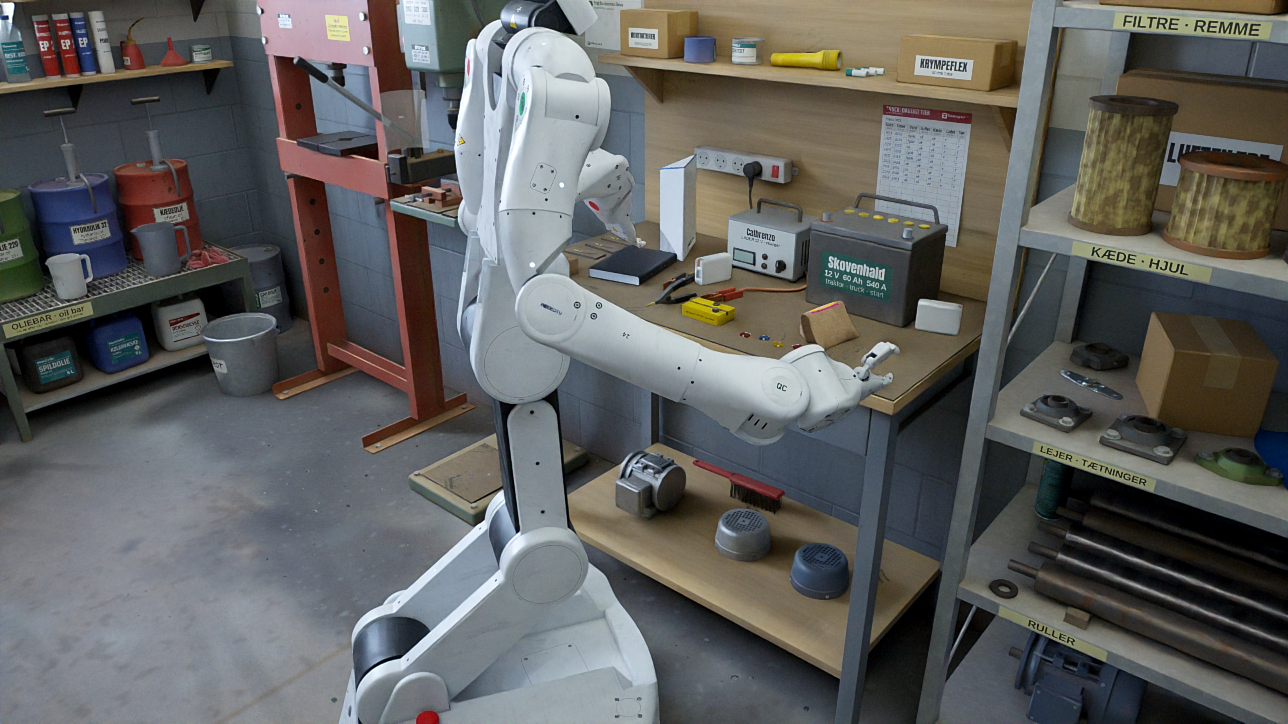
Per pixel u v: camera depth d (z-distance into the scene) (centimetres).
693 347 113.3
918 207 206.5
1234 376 150.8
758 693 215.8
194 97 391.7
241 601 245.9
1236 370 150.3
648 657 182.2
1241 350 151.9
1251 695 147.2
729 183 239.8
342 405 352.4
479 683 178.6
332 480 302.7
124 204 362.5
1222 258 131.0
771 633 208.3
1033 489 205.6
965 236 201.5
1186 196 133.7
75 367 341.9
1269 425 158.5
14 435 330.0
